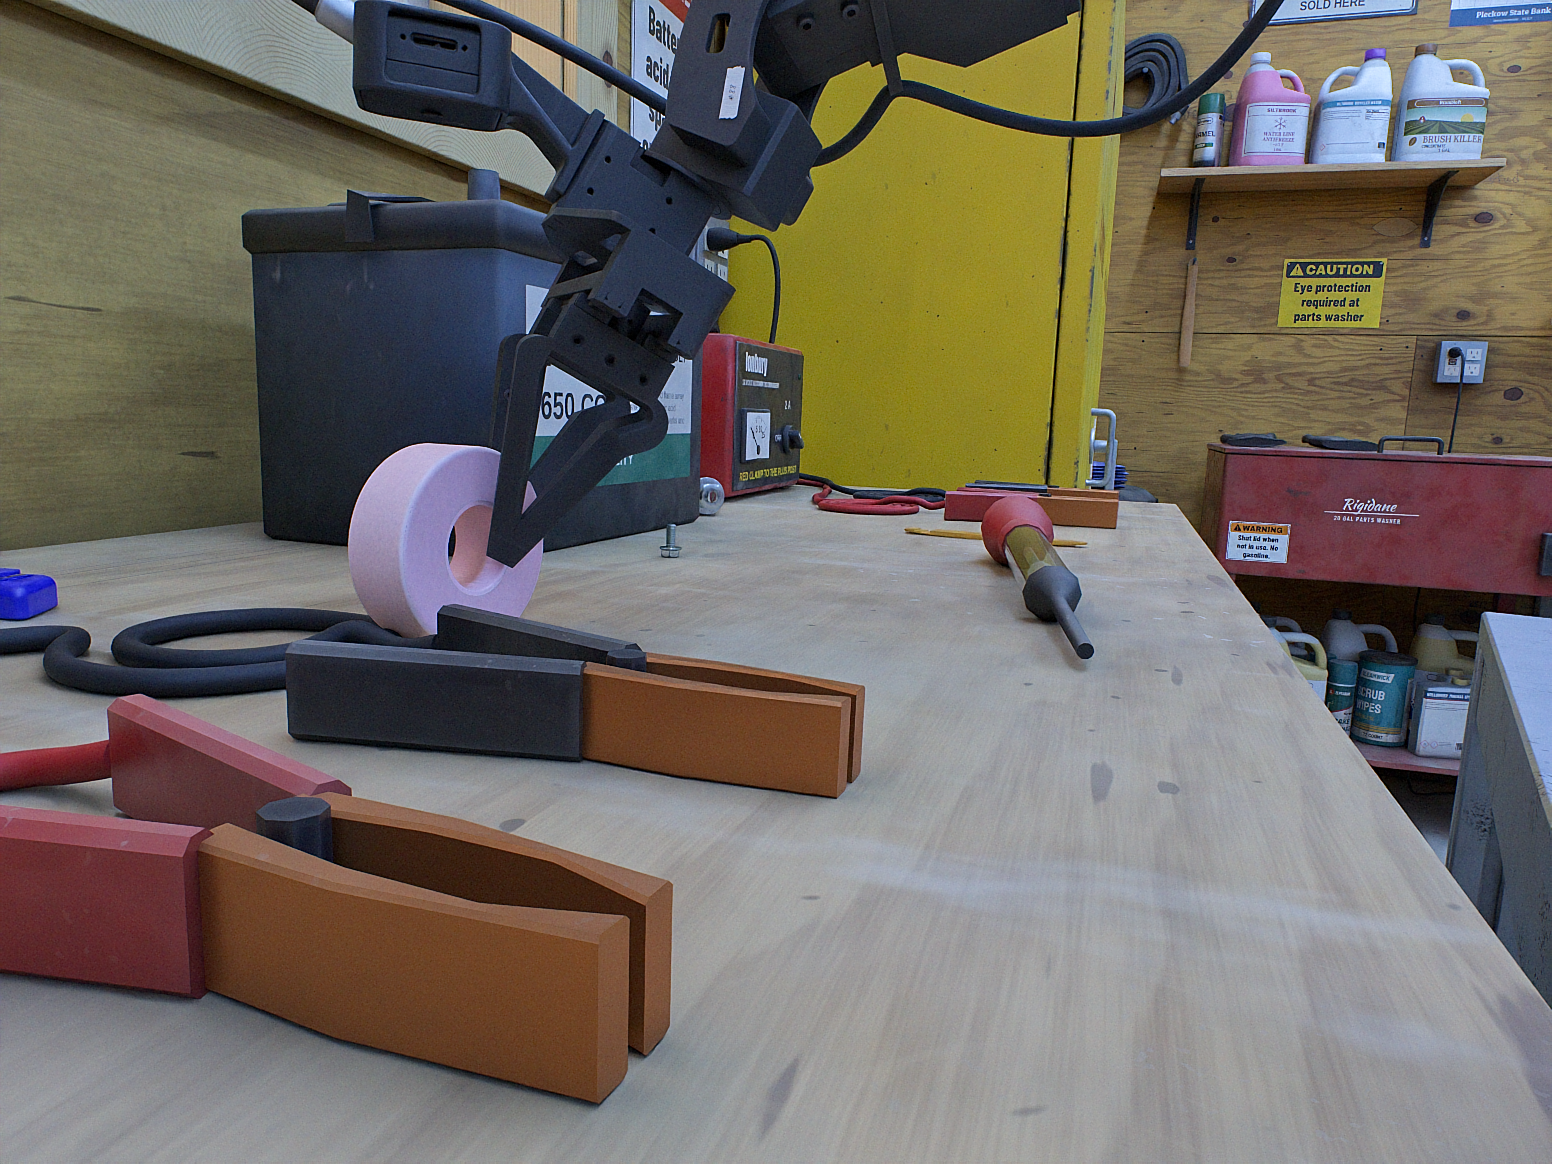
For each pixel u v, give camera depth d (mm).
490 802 226
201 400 672
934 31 370
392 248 559
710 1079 135
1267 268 2929
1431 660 2688
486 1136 123
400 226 552
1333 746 287
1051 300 1338
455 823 157
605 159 358
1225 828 226
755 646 384
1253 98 2712
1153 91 2887
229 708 286
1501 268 2765
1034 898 189
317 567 525
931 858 205
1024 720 301
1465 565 2363
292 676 257
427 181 868
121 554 545
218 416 685
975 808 232
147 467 638
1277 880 201
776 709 235
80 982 152
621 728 248
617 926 129
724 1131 126
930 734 285
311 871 139
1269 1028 151
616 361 341
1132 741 285
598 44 1084
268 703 292
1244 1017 154
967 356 1379
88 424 599
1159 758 271
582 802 228
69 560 521
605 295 306
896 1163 121
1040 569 453
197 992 148
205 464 679
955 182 1353
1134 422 3091
